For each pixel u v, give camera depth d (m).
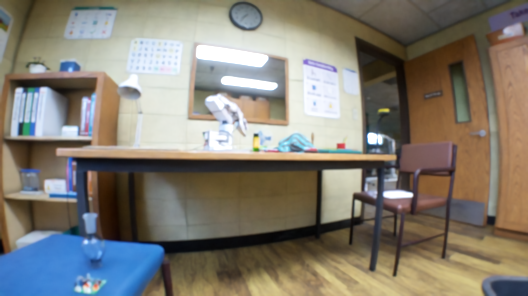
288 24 1.672
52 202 0.983
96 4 1.074
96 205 0.885
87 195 0.568
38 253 0.327
